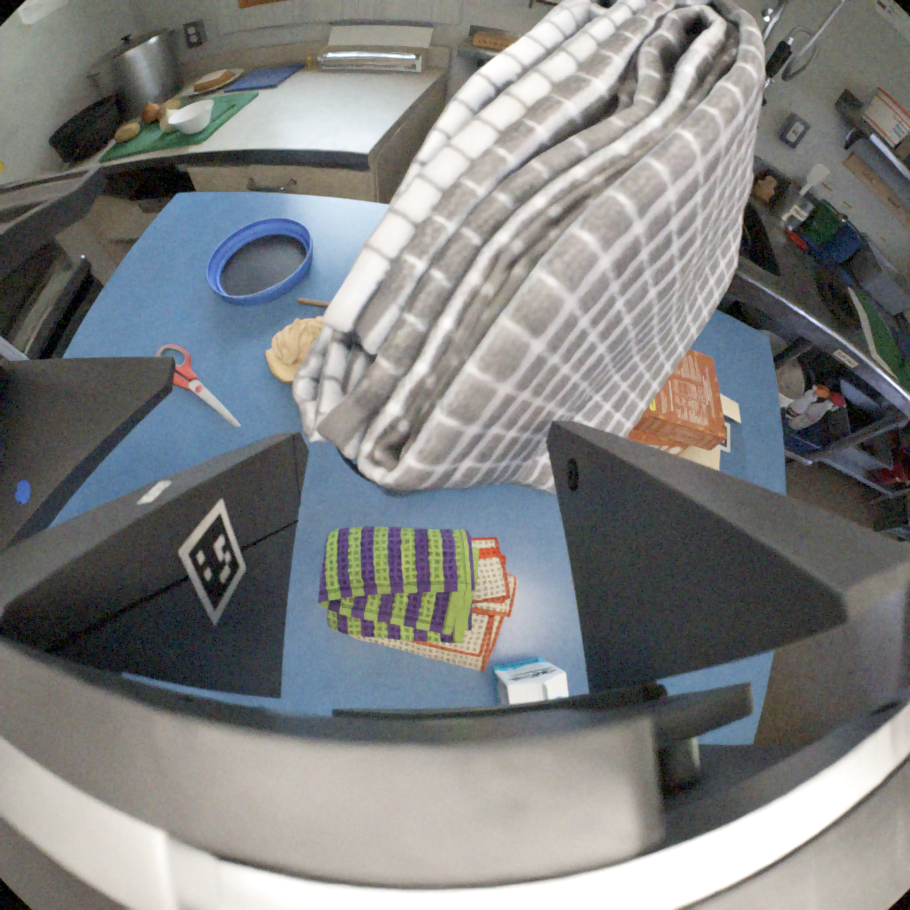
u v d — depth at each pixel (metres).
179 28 0.603
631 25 0.054
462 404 0.076
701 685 0.425
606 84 0.063
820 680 1.253
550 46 0.067
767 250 0.793
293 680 0.386
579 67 0.064
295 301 0.535
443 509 0.468
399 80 0.789
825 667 1.276
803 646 1.307
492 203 0.073
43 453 0.080
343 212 0.603
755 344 0.624
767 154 0.784
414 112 0.778
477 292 0.077
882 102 0.319
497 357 0.072
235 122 0.679
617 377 0.145
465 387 0.074
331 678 0.393
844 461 1.358
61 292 0.485
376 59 0.771
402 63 0.777
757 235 0.837
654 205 0.062
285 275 0.544
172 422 0.460
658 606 0.052
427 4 0.638
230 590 0.064
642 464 0.062
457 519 0.466
